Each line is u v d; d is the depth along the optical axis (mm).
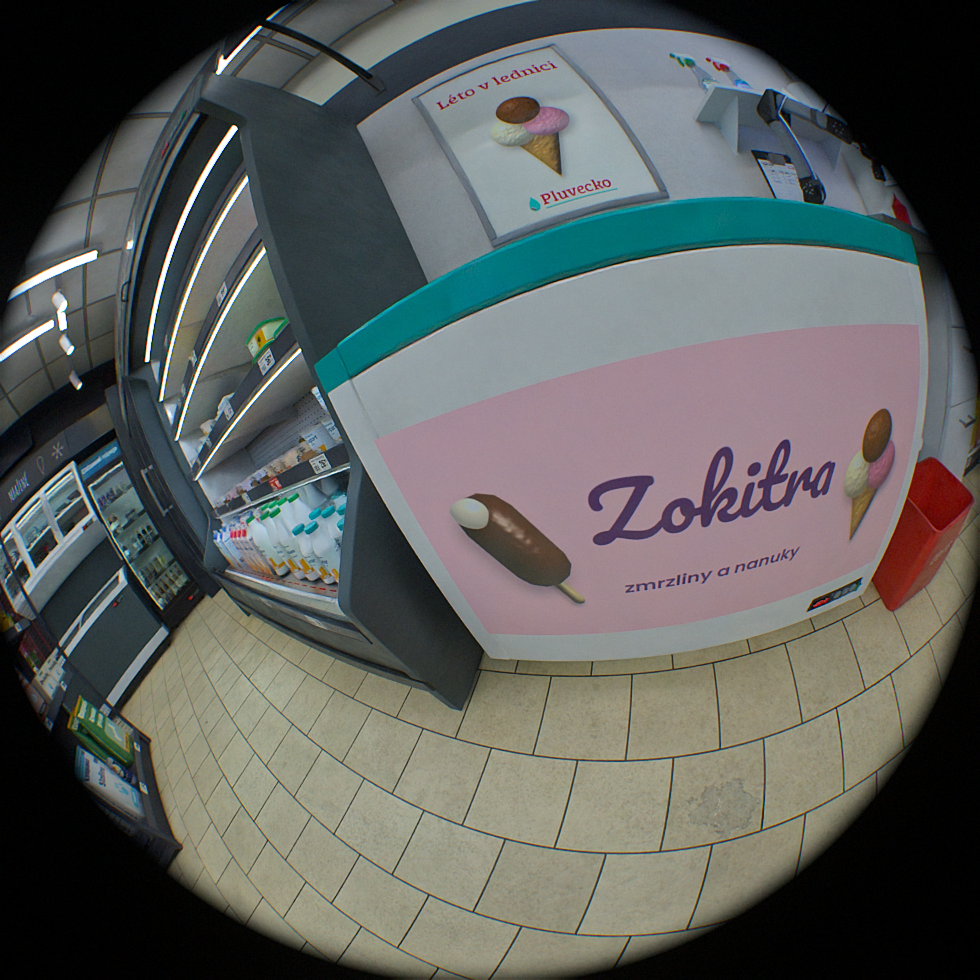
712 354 210
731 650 434
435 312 277
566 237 202
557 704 542
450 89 386
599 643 484
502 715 562
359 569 448
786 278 131
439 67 304
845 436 162
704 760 260
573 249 206
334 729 604
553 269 222
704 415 242
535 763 421
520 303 252
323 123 354
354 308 527
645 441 280
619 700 486
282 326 482
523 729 510
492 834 277
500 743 492
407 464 396
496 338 277
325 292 453
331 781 428
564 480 335
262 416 957
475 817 324
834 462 183
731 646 442
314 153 364
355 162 518
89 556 893
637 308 218
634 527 335
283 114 213
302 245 391
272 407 922
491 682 663
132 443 1266
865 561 189
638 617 416
